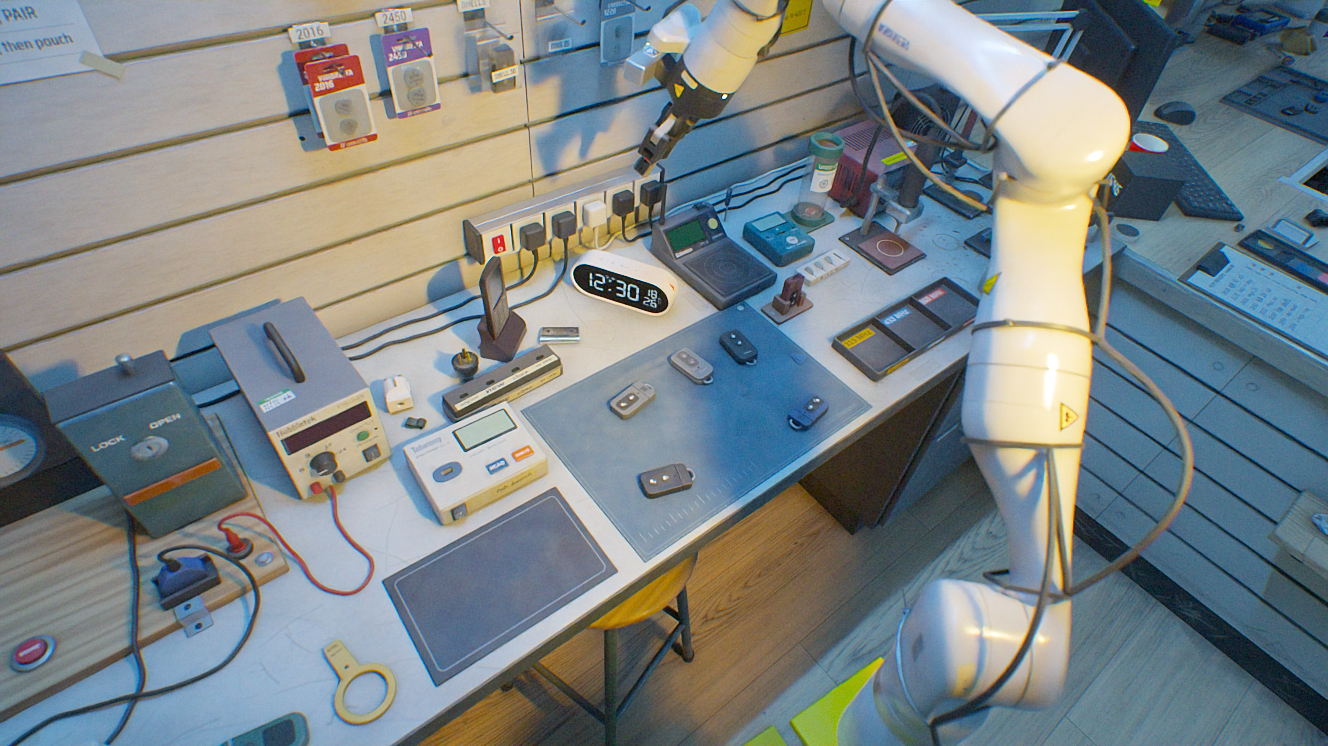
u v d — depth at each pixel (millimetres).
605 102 1176
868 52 653
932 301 1292
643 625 1702
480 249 1126
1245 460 1543
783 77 1403
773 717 1582
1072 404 554
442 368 1086
